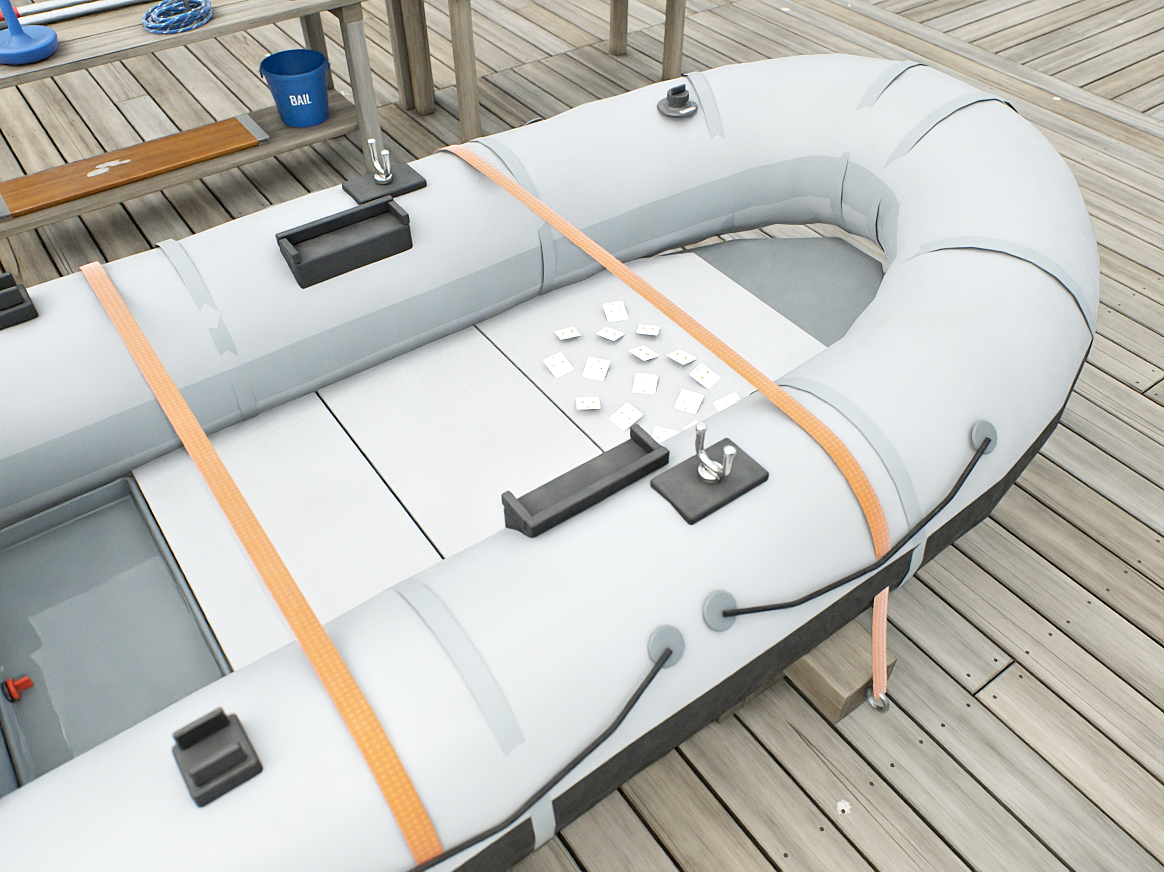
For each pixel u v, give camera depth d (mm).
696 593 1333
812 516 1433
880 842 1748
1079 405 2599
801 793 1814
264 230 1930
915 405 1573
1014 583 2168
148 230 3225
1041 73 4128
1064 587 2160
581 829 1764
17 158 3644
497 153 2154
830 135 2196
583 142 2213
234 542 1736
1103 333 2826
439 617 1252
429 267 2021
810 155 2237
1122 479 2401
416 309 2039
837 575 1451
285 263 1897
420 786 1142
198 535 1748
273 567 1294
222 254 1873
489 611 1259
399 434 1939
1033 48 4322
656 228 2315
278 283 1882
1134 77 4102
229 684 1224
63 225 3245
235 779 1078
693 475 1423
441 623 1244
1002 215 1848
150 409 1791
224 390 1863
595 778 1273
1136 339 2805
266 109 3448
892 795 1811
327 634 1270
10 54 2581
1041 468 2429
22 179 3044
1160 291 2979
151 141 3228
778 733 1903
